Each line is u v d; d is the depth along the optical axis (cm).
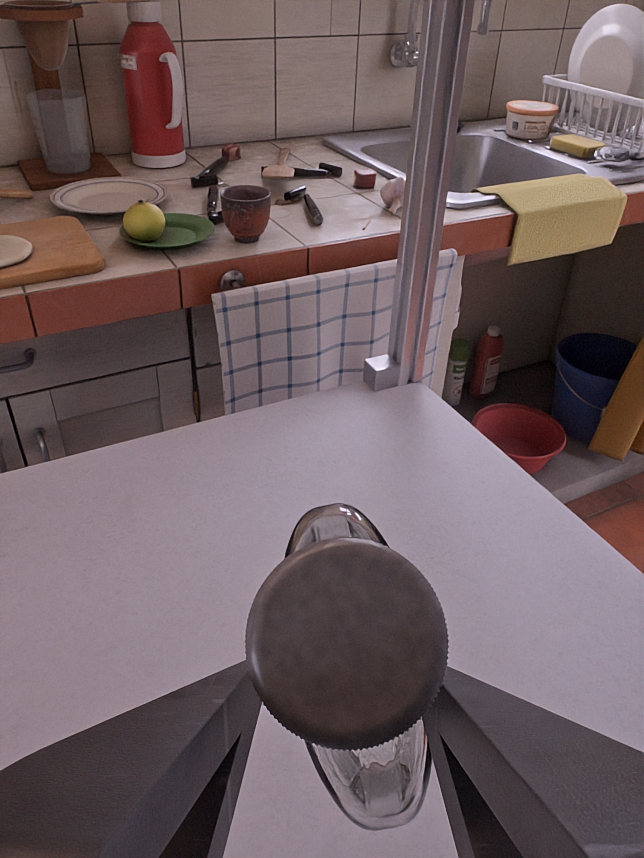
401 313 94.3
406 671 10.4
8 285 86.6
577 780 7.8
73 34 123.2
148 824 7.6
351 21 145.0
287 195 117.3
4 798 7.3
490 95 171.2
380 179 129.6
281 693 10.4
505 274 209.6
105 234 102.8
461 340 206.0
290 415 92.0
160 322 107.0
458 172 163.9
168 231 103.0
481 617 65.7
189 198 117.5
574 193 122.9
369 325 106.7
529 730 9.3
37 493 78.1
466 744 10.2
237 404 104.0
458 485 81.3
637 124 140.5
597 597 68.0
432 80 75.1
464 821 10.4
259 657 10.6
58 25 110.1
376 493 79.7
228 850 48.5
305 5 139.0
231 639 62.9
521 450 197.5
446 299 122.1
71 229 99.7
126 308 92.6
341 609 10.8
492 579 69.6
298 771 53.2
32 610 64.9
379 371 95.3
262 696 10.5
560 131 158.5
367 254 106.3
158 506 77.0
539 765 8.2
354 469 83.2
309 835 49.4
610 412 182.4
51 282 88.7
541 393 222.9
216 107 141.9
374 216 112.6
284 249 100.2
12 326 86.8
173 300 95.2
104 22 124.5
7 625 63.4
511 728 9.4
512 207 116.4
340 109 154.7
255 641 10.7
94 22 123.7
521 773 8.0
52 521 74.6
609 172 136.4
